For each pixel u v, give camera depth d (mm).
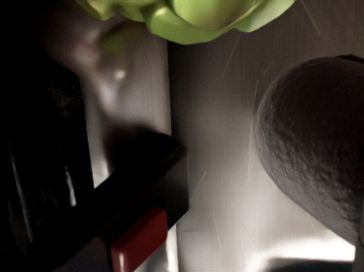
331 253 300
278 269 326
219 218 332
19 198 295
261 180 302
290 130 136
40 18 257
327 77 137
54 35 254
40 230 306
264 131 141
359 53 241
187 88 299
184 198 286
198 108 301
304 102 136
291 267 320
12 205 302
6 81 261
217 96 291
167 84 274
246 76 276
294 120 136
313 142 133
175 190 279
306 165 133
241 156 301
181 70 296
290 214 302
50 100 252
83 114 262
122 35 251
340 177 128
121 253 259
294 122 136
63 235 252
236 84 281
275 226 312
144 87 261
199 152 316
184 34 190
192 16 178
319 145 132
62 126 258
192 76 294
